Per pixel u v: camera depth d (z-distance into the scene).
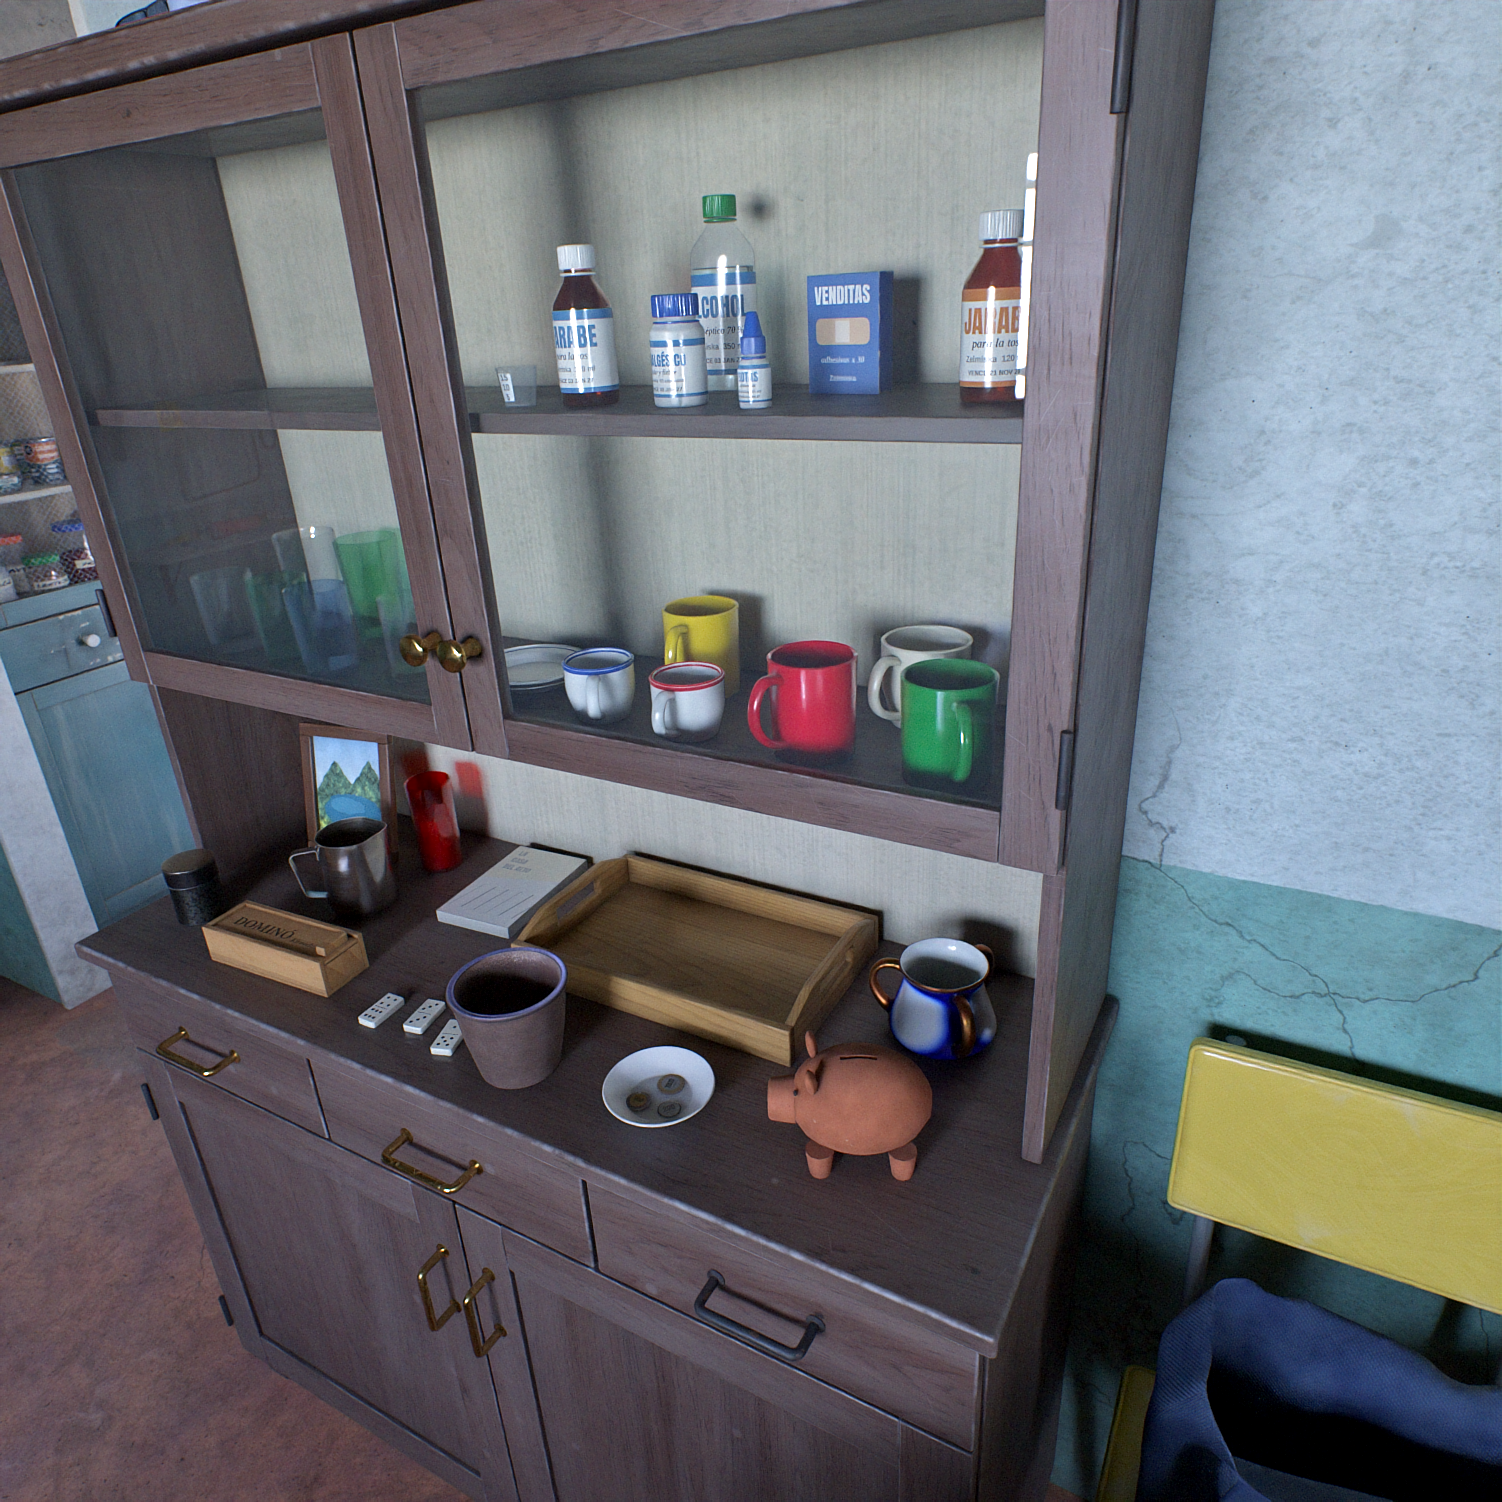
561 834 1.450
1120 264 0.625
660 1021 1.114
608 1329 1.082
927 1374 0.847
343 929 1.232
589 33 0.708
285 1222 1.390
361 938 1.224
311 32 0.816
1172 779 1.005
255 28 0.818
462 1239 1.157
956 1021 1.025
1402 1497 0.977
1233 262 0.822
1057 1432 1.416
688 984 1.163
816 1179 0.911
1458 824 0.896
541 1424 1.233
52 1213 2.012
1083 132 0.588
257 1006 1.182
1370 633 0.873
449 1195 1.127
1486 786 0.874
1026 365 0.650
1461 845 0.901
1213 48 0.777
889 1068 0.890
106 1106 2.279
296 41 0.840
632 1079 1.022
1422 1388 0.890
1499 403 0.773
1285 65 0.760
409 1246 1.236
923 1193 0.891
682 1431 1.086
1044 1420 1.253
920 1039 1.036
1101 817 0.900
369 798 1.462
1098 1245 1.270
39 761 2.627
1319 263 0.795
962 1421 0.848
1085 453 0.652
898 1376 0.866
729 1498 1.091
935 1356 0.834
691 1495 1.128
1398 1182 0.971
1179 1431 0.890
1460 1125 0.932
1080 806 0.800
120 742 2.807
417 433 0.923
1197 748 0.981
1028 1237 0.845
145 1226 1.971
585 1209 1.007
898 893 1.203
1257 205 0.800
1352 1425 0.962
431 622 1.004
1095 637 0.744
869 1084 0.877
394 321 0.886
